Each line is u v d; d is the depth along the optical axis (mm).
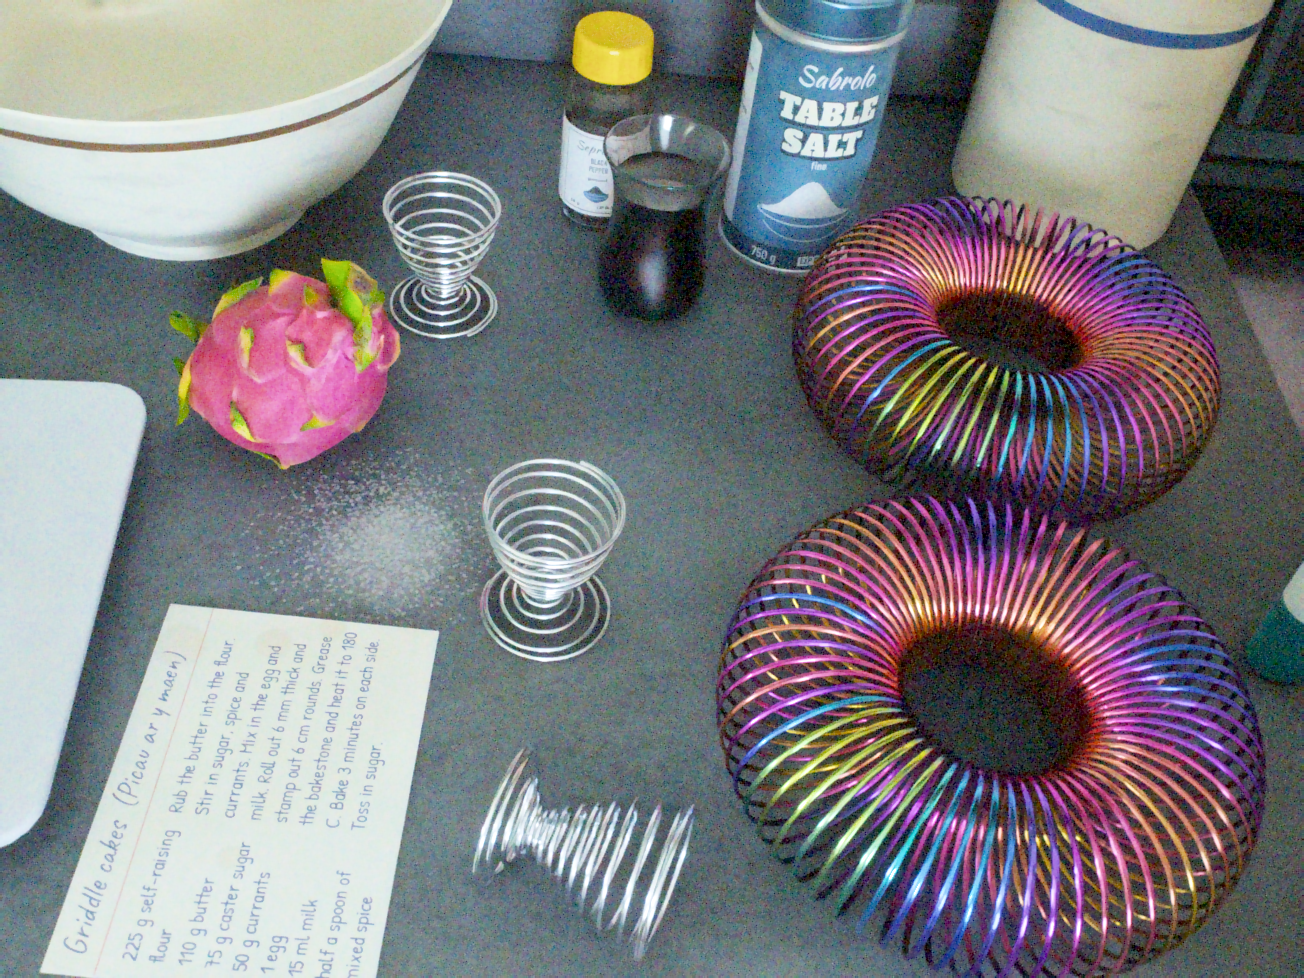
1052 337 713
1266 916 500
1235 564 616
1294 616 548
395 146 778
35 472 569
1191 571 611
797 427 652
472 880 453
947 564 516
